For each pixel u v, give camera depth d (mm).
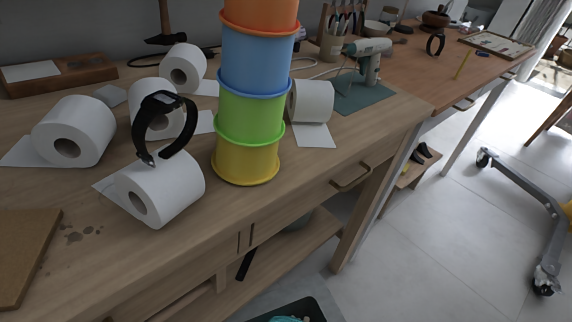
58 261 306
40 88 512
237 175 414
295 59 778
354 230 991
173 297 419
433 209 1517
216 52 750
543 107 2675
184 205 348
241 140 376
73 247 319
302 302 950
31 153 410
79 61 570
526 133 2263
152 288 368
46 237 313
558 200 1709
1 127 442
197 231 355
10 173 381
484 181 1748
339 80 720
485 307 1154
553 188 1788
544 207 1646
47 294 281
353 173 629
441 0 1520
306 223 1060
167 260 323
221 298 831
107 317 339
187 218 367
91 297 285
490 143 2081
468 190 1667
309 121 548
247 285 869
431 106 686
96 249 321
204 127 508
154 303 390
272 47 304
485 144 2062
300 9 919
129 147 447
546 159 2023
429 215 1482
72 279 295
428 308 1120
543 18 2713
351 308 1080
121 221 351
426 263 1268
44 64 543
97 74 559
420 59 977
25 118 465
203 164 442
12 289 271
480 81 902
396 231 1377
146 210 347
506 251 1376
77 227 337
